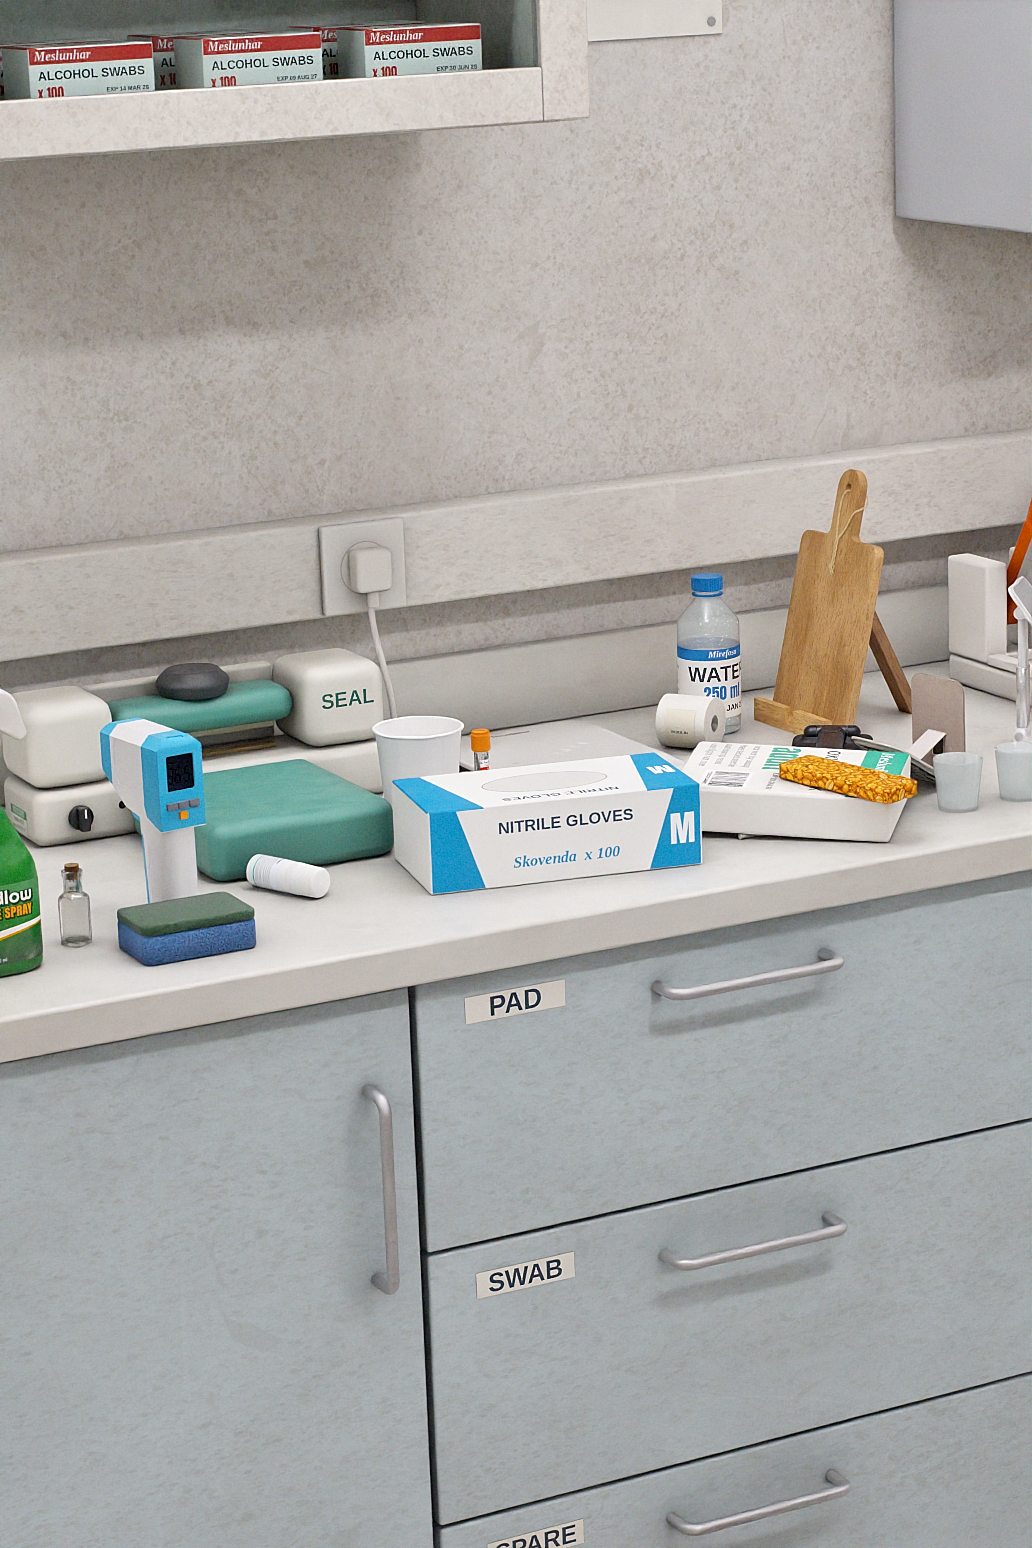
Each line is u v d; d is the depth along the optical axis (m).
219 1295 2.794
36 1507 2.758
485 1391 2.927
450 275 3.369
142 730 2.824
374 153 3.308
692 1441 3.034
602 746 3.316
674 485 3.471
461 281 3.375
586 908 2.864
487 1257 2.901
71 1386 2.750
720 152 3.475
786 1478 3.089
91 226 3.196
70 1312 2.737
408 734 3.137
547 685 3.486
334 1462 2.874
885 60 3.540
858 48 3.523
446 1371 2.905
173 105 2.860
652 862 2.964
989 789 3.185
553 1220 2.923
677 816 2.961
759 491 3.517
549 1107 2.899
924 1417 3.145
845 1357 3.091
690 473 3.503
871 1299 3.091
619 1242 2.958
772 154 3.503
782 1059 2.996
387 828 3.028
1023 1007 3.102
